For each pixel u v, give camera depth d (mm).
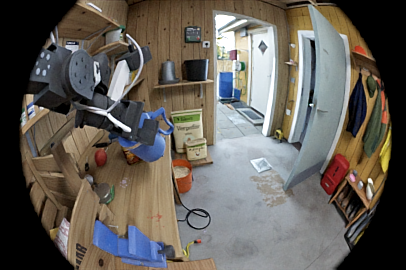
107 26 395
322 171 1403
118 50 808
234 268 639
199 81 1451
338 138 1093
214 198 1350
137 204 345
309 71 1550
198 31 1291
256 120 2892
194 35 1311
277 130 2230
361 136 662
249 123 2913
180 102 1787
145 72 1475
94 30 347
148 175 461
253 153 2005
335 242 424
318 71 678
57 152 114
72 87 74
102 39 623
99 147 607
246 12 1251
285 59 1741
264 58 2475
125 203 339
